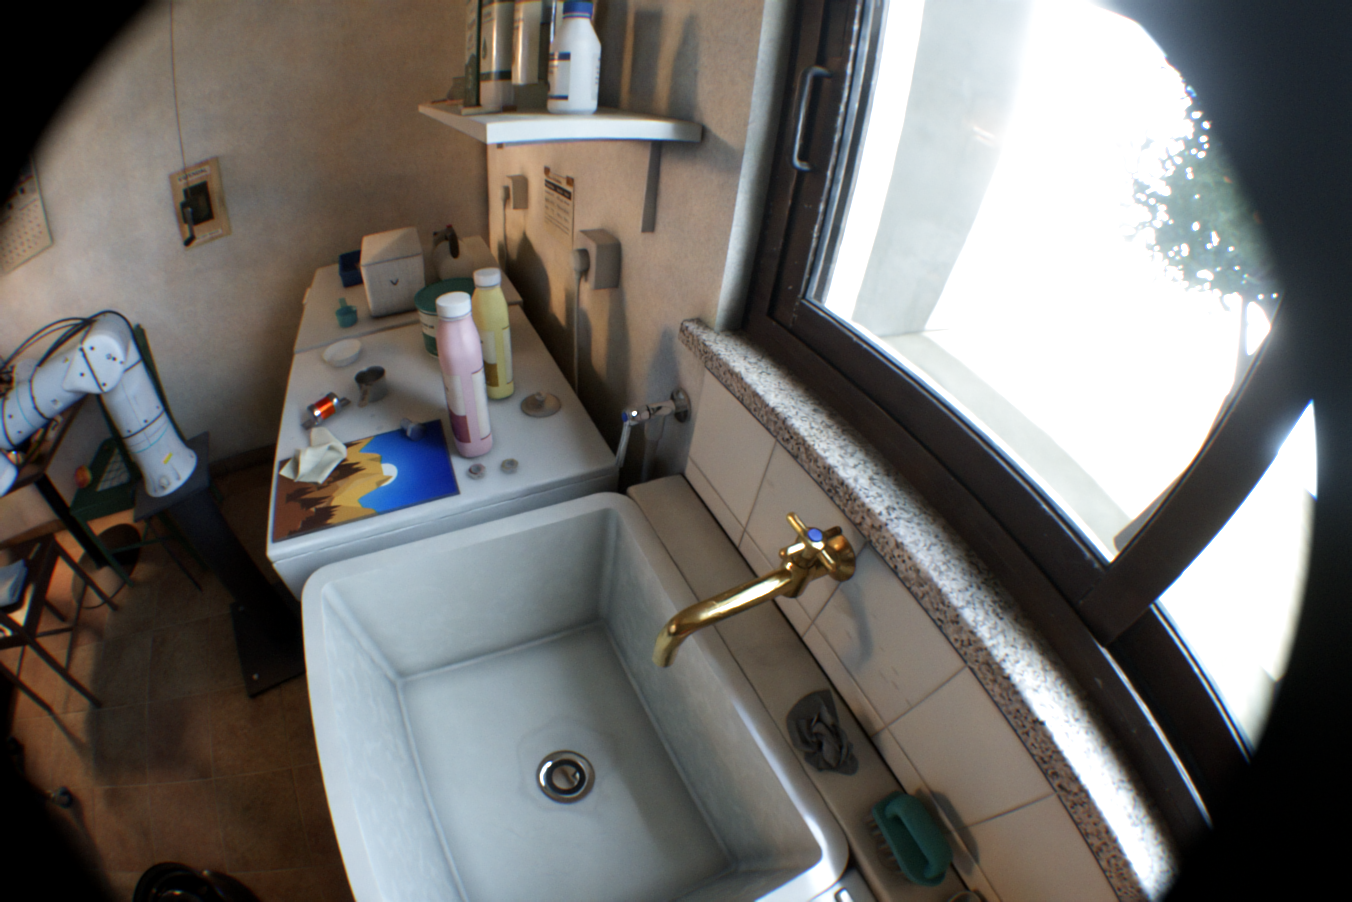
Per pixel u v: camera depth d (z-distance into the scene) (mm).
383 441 771
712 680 538
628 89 583
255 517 1655
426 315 894
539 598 773
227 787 929
